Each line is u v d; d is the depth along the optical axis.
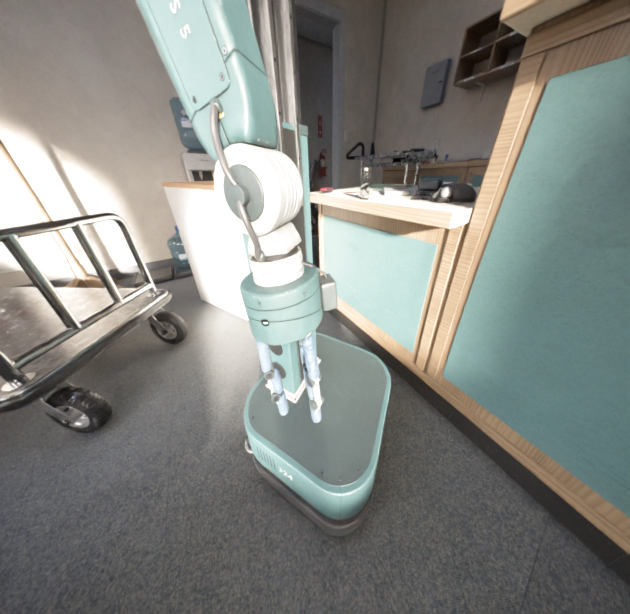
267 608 0.519
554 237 0.473
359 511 0.558
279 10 0.348
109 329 0.930
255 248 0.192
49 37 1.483
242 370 1.087
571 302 0.477
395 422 0.849
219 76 0.156
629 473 0.481
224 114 0.166
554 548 0.593
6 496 0.727
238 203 0.172
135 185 1.908
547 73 0.435
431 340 0.800
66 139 1.639
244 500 0.671
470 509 0.647
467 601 0.524
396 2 2.544
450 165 2.013
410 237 0.765
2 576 0.593
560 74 0.423
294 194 0.207
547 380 0.545
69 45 1.528
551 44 0.420
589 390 0.492
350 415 0.606
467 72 2.057
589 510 0.549
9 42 1.421
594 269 0.441
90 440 0.847
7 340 0.896
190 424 0.871
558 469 0.582
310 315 0.231
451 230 0.636
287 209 0.198
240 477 0.718
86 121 1.660
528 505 0.658
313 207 3.635
